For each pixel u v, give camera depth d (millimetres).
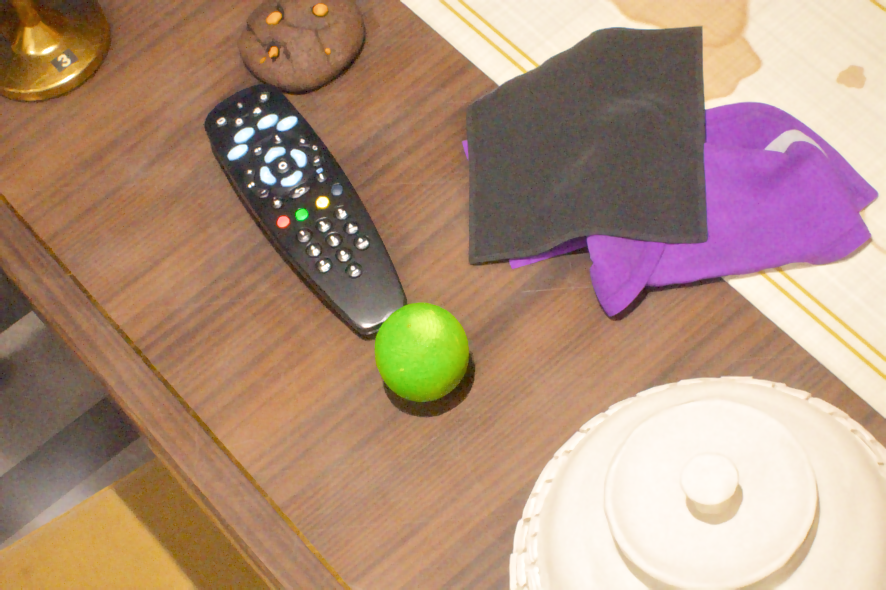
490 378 1261
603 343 1262
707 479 993
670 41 1371
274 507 1237
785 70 1346
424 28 1411
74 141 1407
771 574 984
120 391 1297
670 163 1305
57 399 2205
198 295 1325
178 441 1271
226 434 1269
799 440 1036
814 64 1345
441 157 1353
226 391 1285
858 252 1266
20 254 1364
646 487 1022
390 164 1356
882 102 1321
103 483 2142
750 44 1361
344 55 1391
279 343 1297
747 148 1311
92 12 1448
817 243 1258
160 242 1352
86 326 1326
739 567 991
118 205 1373
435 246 1317
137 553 1547
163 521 1558
